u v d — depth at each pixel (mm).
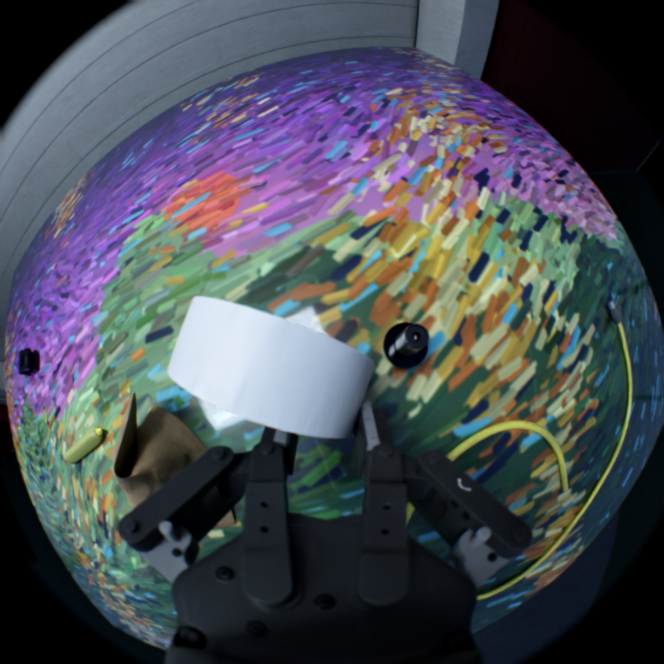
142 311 217
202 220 234
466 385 183
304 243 218
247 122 274
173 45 214
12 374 228
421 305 199
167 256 229
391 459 90
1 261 284
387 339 169
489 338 189
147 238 238
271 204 231
